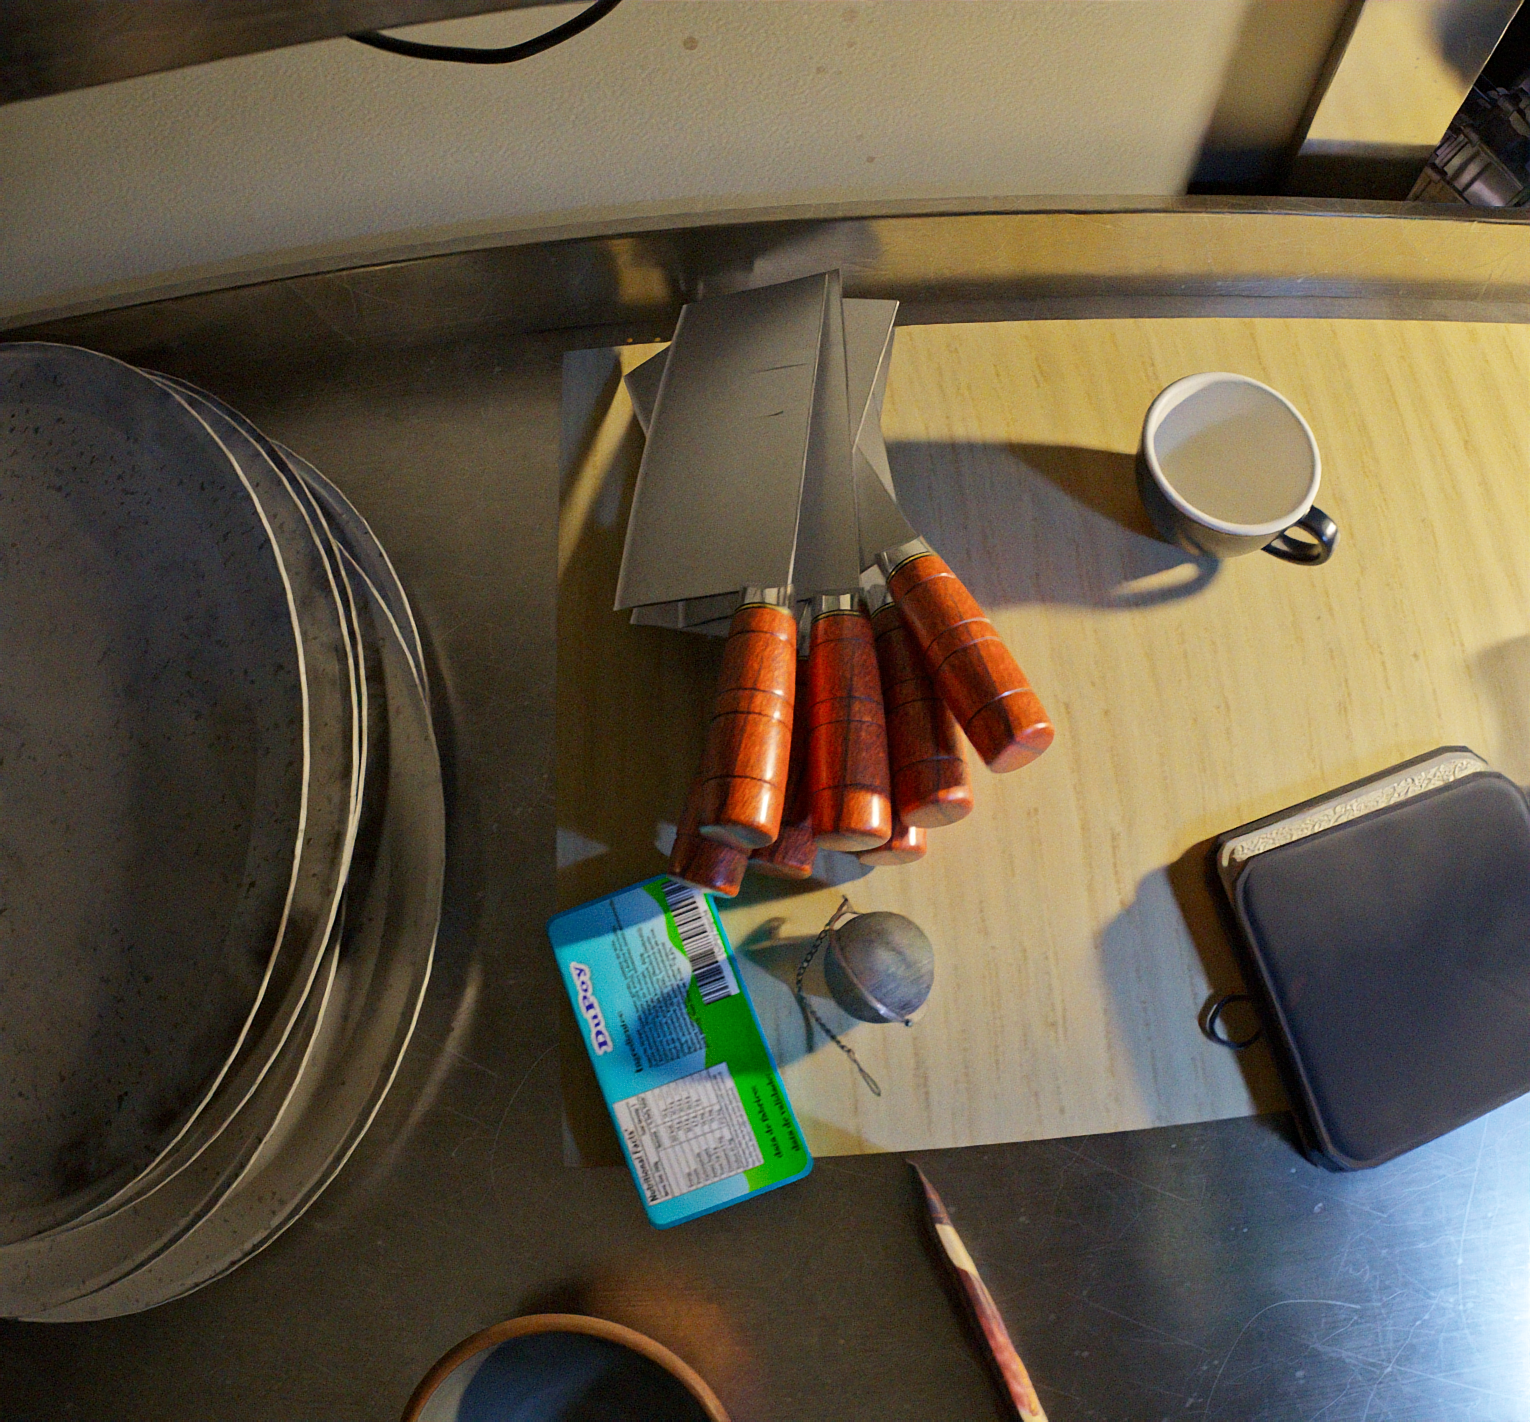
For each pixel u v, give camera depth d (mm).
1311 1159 498
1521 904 507
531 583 607
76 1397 486
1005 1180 509
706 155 587
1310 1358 476
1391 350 633
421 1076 532
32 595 514
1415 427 617
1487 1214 490
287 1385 488
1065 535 602
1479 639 577
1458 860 514
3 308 629
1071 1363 482
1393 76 514
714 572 539
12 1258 487
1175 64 530
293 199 584
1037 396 628
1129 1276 493
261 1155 504
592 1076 529
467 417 640
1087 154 594
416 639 571
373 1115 498
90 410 524
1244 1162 506
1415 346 634
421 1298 501
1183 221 585
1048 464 615
